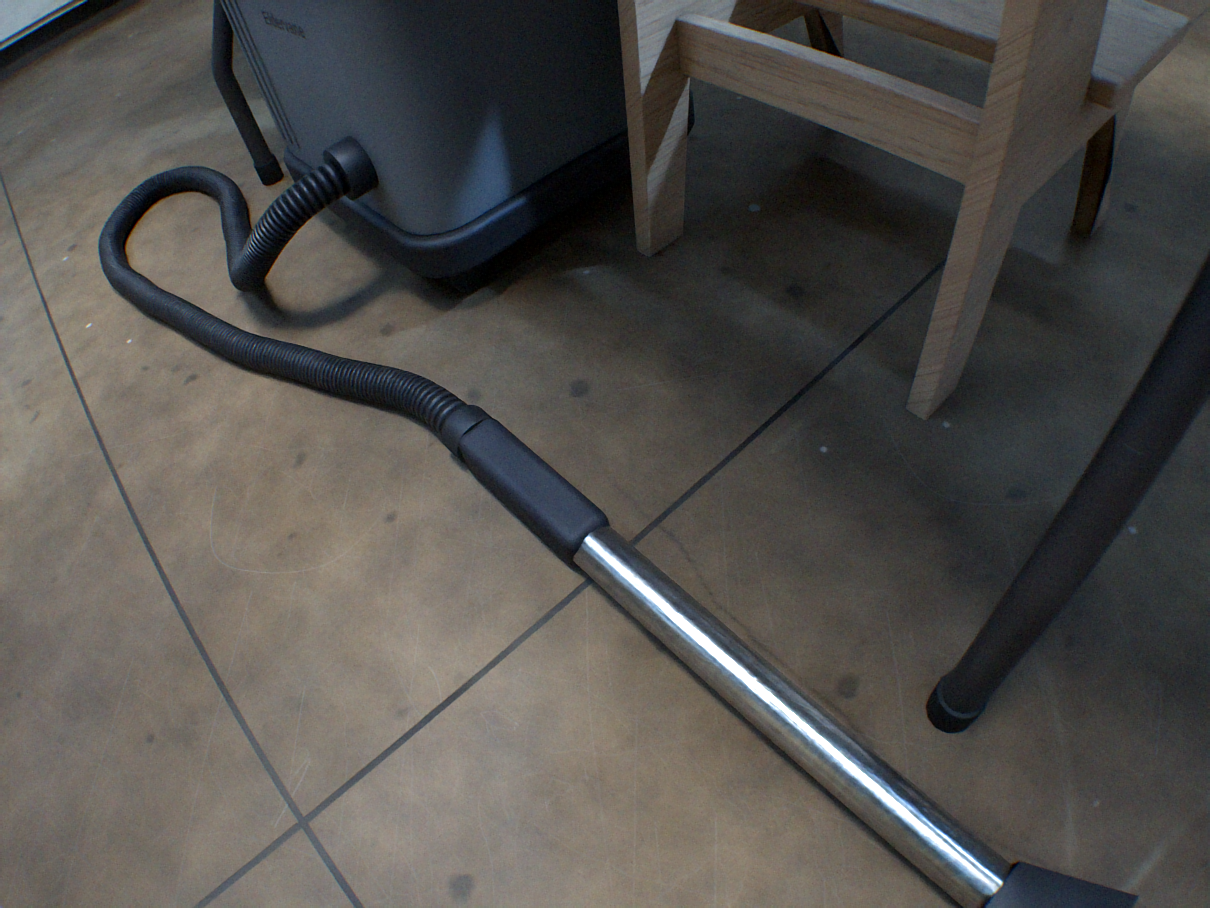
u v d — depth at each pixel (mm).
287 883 415
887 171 755
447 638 506
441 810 435
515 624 506
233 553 572
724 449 569
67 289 860
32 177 1121
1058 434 534
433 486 585
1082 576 280
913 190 731
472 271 700
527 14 555
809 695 449
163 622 541
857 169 763
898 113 468
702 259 703
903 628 465
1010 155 391
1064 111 421
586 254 730
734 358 623
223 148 1015
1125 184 705
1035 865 338
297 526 580
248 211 886
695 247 715
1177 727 394
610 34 620
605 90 654
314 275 777
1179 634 428
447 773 449
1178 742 388
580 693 471
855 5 531
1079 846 367
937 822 361
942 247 674
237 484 615
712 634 444
